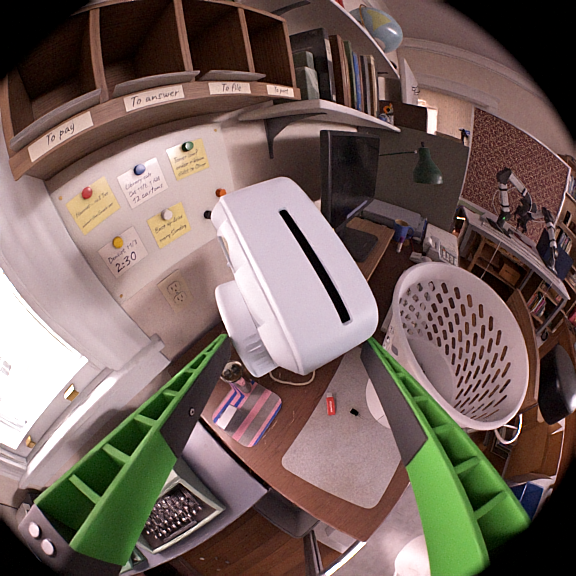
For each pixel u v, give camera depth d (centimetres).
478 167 80.3
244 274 7.9
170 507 26.6
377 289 63.8
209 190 41.6
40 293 19.6
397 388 5.5
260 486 35.1
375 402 33.5
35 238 16.0
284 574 31.5
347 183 44.2
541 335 68.2
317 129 57.2
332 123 61.2
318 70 22.0
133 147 23.8
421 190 83.6
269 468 33.1
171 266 43.6
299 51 19.5
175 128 27.8
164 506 28.1
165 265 42.2
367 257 61.7
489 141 53.8
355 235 69.4
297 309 7.0
